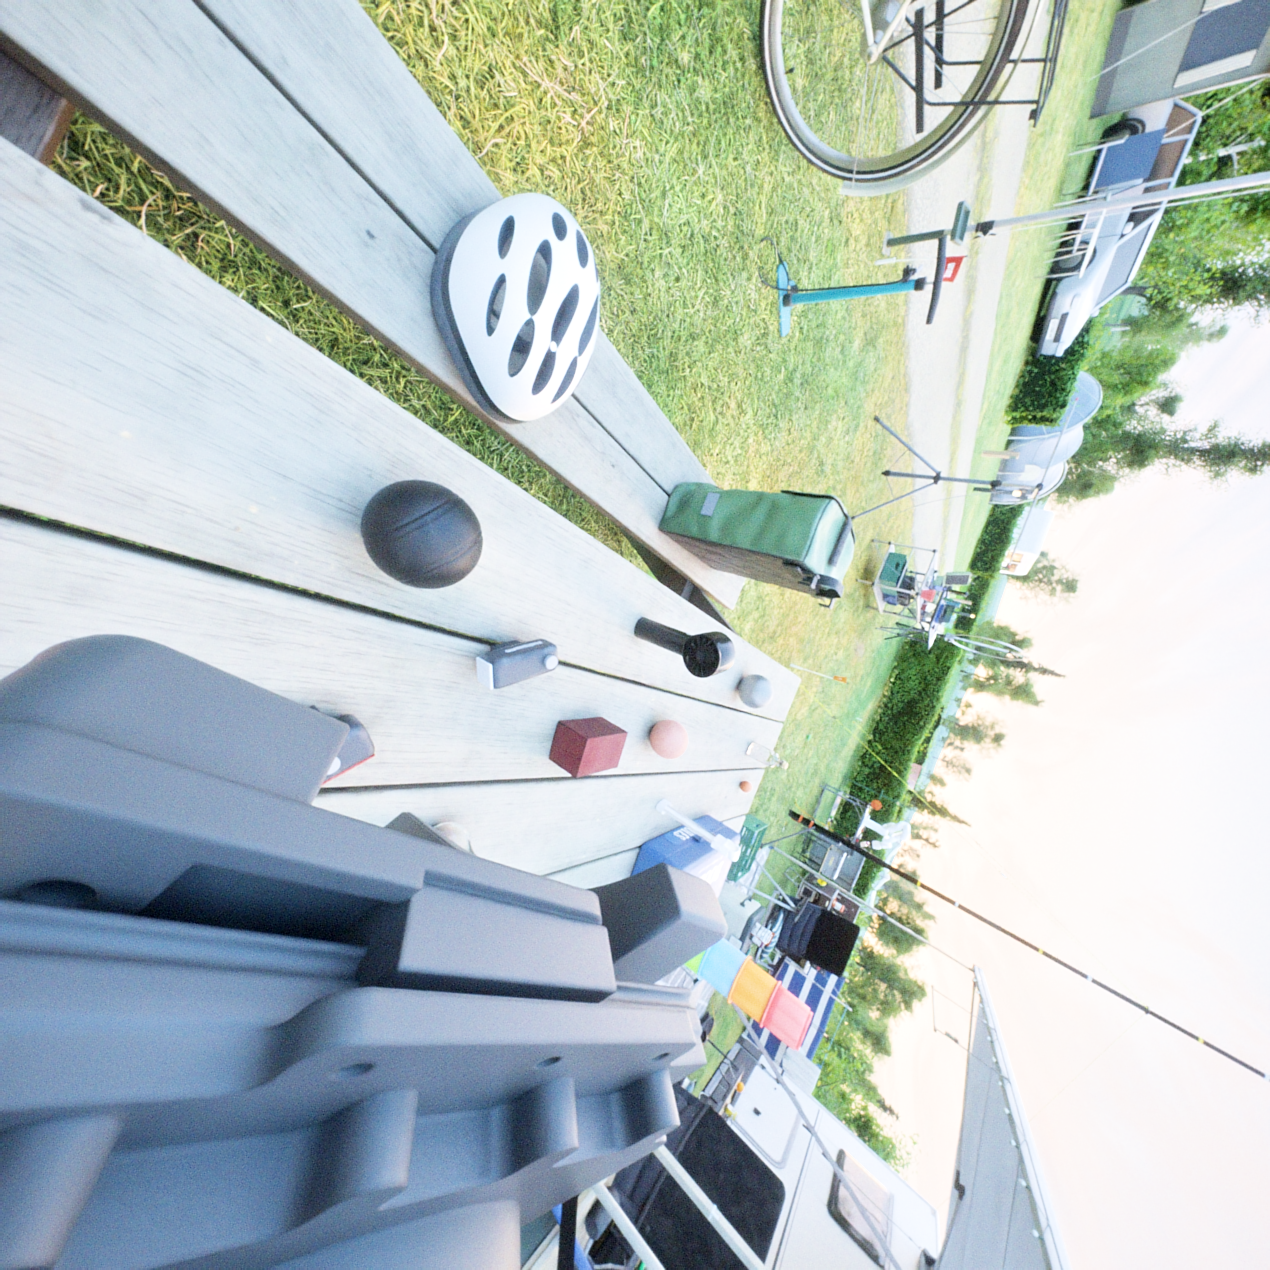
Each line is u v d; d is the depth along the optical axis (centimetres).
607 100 104.4
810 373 225.5
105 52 32.7
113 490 21.2
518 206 50.3
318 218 43.9
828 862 627.8
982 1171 292.7
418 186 49.2
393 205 48.4
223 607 25.6
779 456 229.5
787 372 209.2
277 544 26.7
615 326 125.8
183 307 21.2
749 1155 178.3
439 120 48.8
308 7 39.4
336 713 32.2
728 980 82.6
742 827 364.6
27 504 19.5
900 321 308.9
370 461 29.0
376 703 34.3
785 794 493.9
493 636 40.8
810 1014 78.6
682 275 137.4
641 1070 5.8
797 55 146.9
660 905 8.0
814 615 367.1
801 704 422.9
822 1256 357.0
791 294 182.2
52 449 19.6
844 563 103.6
